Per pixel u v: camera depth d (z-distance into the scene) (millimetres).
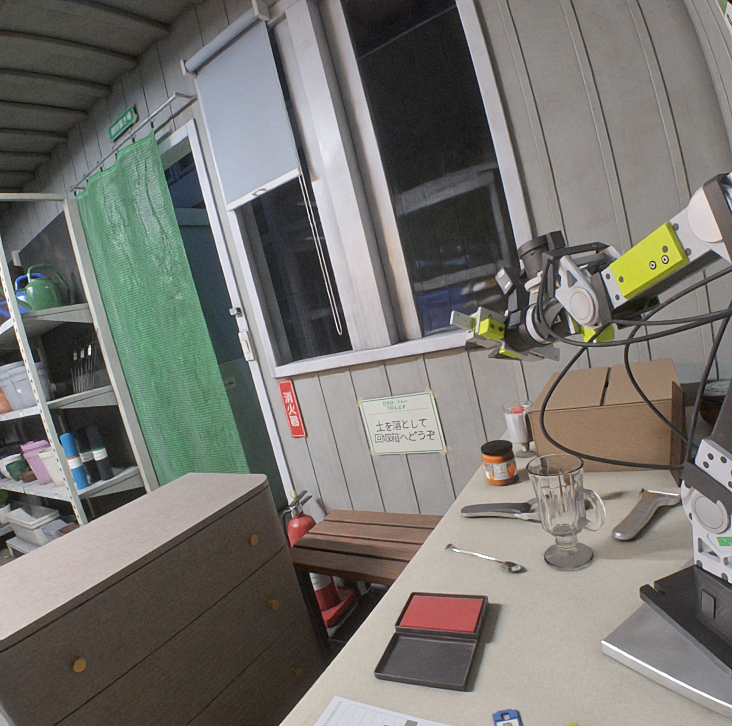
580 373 1082
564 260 496
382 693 474
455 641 520
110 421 2535
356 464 1702
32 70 1631
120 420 2466
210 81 1590
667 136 952
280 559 1211
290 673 1179
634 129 988
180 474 2225
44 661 711
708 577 390
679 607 439
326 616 1714
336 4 1335
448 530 791
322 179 1487
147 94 1826
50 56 1591
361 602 1538
